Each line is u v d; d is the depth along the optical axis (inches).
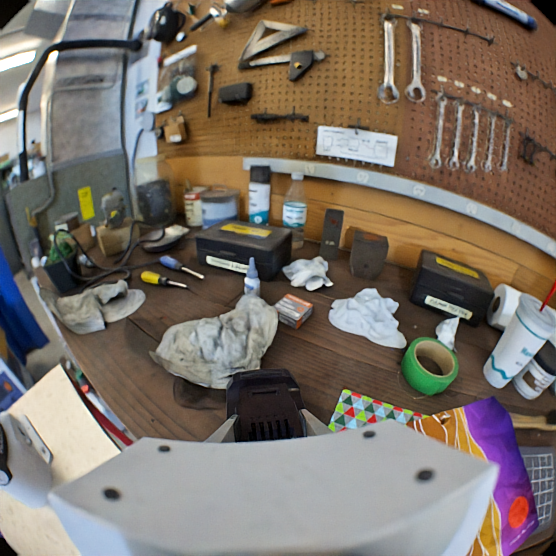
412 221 22.88
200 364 12.73
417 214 22.23
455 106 14.19
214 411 10.50
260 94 23.29
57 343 51.80
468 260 21.07
